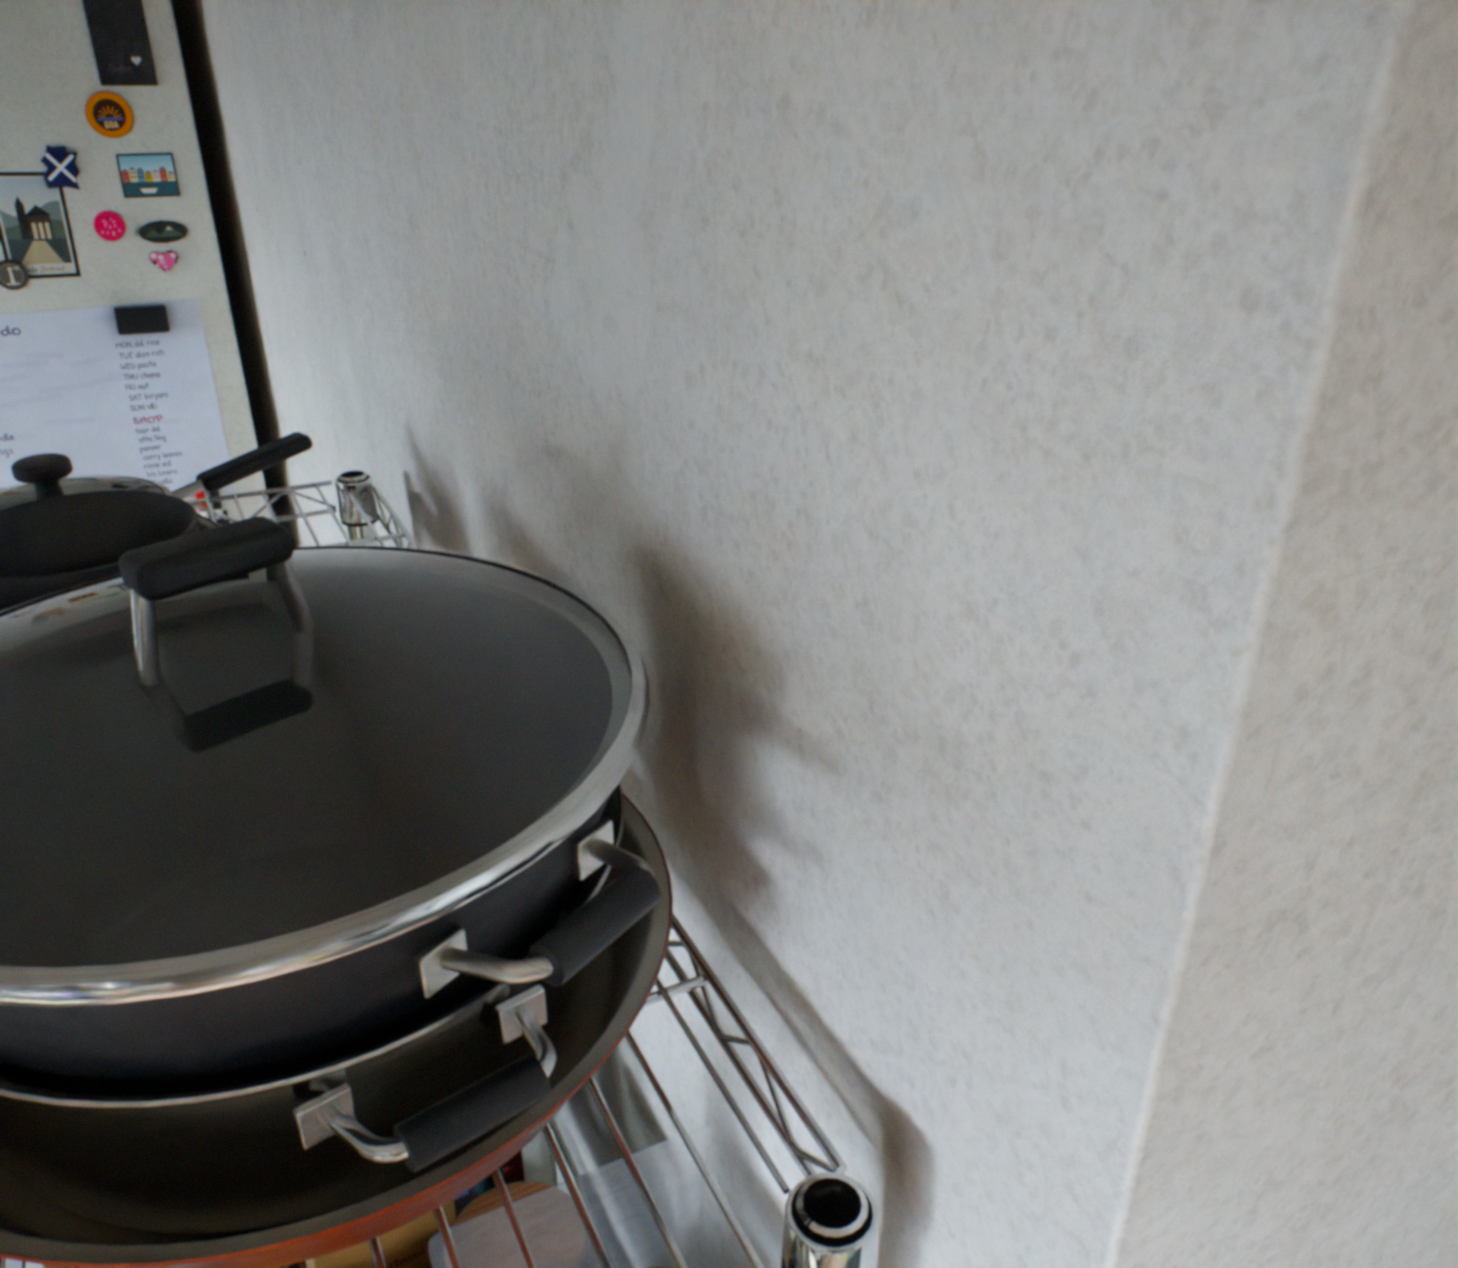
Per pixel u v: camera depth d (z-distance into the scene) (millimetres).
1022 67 295
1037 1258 407
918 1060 453
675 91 464
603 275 573
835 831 475
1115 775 318
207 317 1975
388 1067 395
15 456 1940
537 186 630
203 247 1930
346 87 1005
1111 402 291
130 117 1809
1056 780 341
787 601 469
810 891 508
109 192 1843
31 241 1826
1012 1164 408
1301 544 260
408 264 938
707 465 511
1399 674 298
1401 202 229
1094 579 309
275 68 1315
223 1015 353
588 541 681
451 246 811
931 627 382
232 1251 374
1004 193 310
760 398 454
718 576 525
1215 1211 384
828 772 469
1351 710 296
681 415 524
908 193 346
